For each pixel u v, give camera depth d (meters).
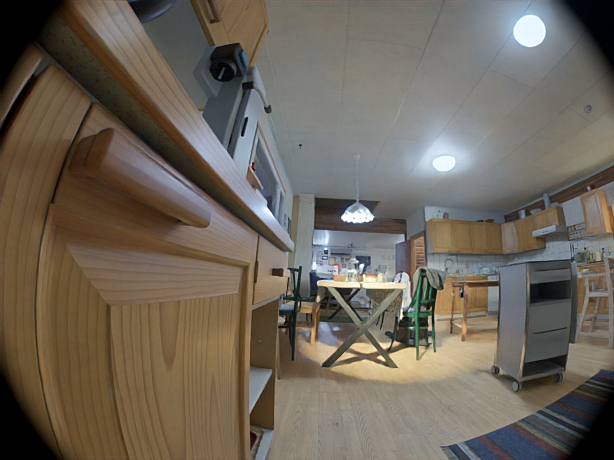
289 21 1.112
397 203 4.569
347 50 1.341
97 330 0.083
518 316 0.999
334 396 1.149
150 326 0.129
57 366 0.053
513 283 1.113
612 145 1.122
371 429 0.792
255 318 0.743
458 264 4.216
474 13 0.781
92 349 0.077
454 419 0.754
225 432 0.226
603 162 1.475
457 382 1.160
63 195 0.063
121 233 0.107
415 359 1.745
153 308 0.134
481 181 3.076
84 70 0.059
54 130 0.051
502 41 0.888
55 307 0.060
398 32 1.112
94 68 0.061
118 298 0.103
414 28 1.049
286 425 0.823
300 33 1.213
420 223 4.745
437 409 0.884
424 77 1.470
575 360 0.833
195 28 0.399
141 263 0.131
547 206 2.875
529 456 0.318
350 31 1.170
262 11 0.754
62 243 0.068
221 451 0.202
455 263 4.225
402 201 4.425
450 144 2.322
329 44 1.300
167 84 0.104
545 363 0.861
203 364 0.201
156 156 0.131
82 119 0.066
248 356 0.358
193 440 0.150
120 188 0.083
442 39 1.071
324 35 1.223
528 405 0.637
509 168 2.505
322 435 0.758
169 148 0.149
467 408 0.820
